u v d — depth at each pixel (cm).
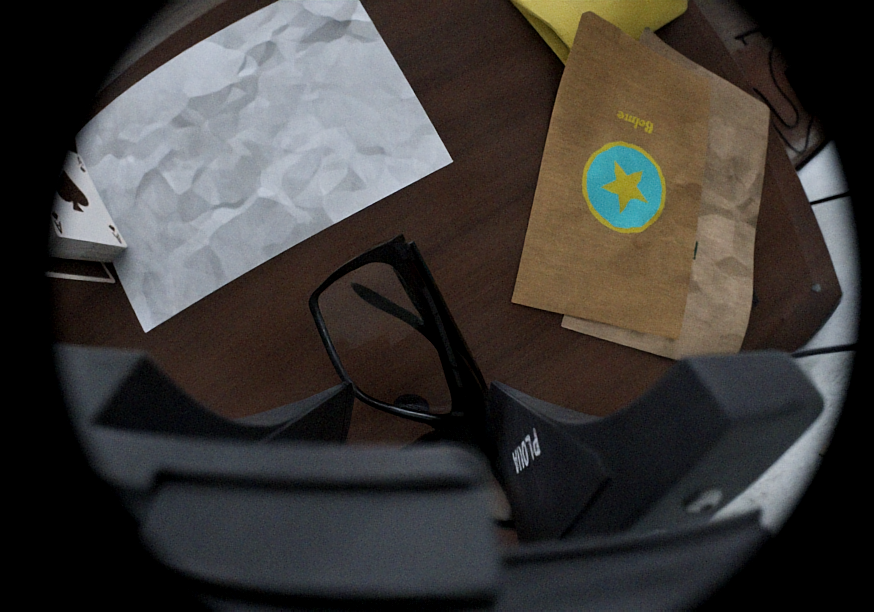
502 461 12.9
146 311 21.5
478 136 24.0
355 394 15.1
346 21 23.0
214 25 22.0
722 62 26.3
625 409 5.6
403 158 23.4
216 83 22.0
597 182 24.6
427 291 11.8
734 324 24.7
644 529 5.6
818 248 27.3
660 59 25.0
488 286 24.0
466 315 23.8
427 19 23.7
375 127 23.2
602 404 24.8
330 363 22.8
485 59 24.1
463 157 23.9
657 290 25.0
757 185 26.3
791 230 26.9
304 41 22.7
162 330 21.6
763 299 26.5
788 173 27.0
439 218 23.7
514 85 24.3
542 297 24.2
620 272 24.8
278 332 22.5
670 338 25.1
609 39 23.4
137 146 21.4
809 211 27.2
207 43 21.9
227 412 22.1
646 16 23.6
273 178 22.5
